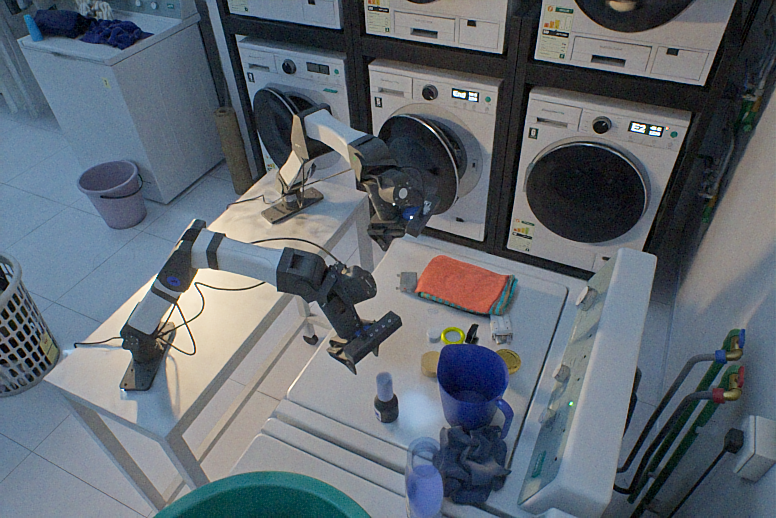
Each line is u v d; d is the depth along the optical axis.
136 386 1.227
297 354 2.468
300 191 1.684
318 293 1.016
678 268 2.727
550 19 1.940
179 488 1.828
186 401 1.207
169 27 2.950
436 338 1.171
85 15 2.960
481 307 1.347
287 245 1.583
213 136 3.494
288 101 2.516
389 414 1.142
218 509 0.904
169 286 1.045
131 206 3.088
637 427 2.157
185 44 3.076
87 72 2.798
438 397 1.213
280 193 1.638
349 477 1.084
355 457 1.115
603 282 1.298
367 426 1.166
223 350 1.309
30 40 2.870
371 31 2.278
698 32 1.768
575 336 1.272
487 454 1.095
